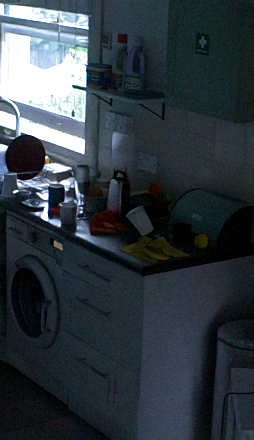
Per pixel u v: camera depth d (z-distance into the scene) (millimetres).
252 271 4367
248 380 2934
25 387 4978
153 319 4103
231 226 4257
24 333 4934
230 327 4189
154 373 4180
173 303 4145
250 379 2942
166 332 4162
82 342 4486
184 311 4192
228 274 4287
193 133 4626
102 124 5225
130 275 4110
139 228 4385
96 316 4362
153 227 4547
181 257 4136
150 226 4391
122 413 4291
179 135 4712
